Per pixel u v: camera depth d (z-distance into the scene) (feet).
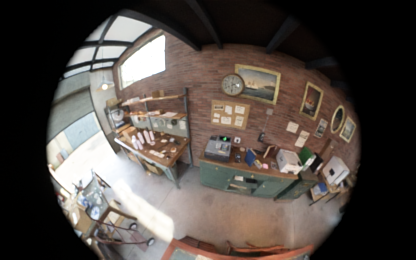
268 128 3.632
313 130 2.383
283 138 3.505
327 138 1.907
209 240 2.732
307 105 2.055
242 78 2.799
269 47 1.367
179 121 5.139
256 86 2.827
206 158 4.121
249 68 2.480
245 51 2.101
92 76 2.442
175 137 5.691
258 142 4.238
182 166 7.281
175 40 2.406
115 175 5.461
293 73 1.726
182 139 5.486
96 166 5.581
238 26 0.942
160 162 3.810
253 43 1.655
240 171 3.737
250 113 3.621
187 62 3.117
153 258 1.332
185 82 3.792
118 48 2.114
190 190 5.466
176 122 5.071
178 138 5.586
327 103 1.245
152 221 3.310
